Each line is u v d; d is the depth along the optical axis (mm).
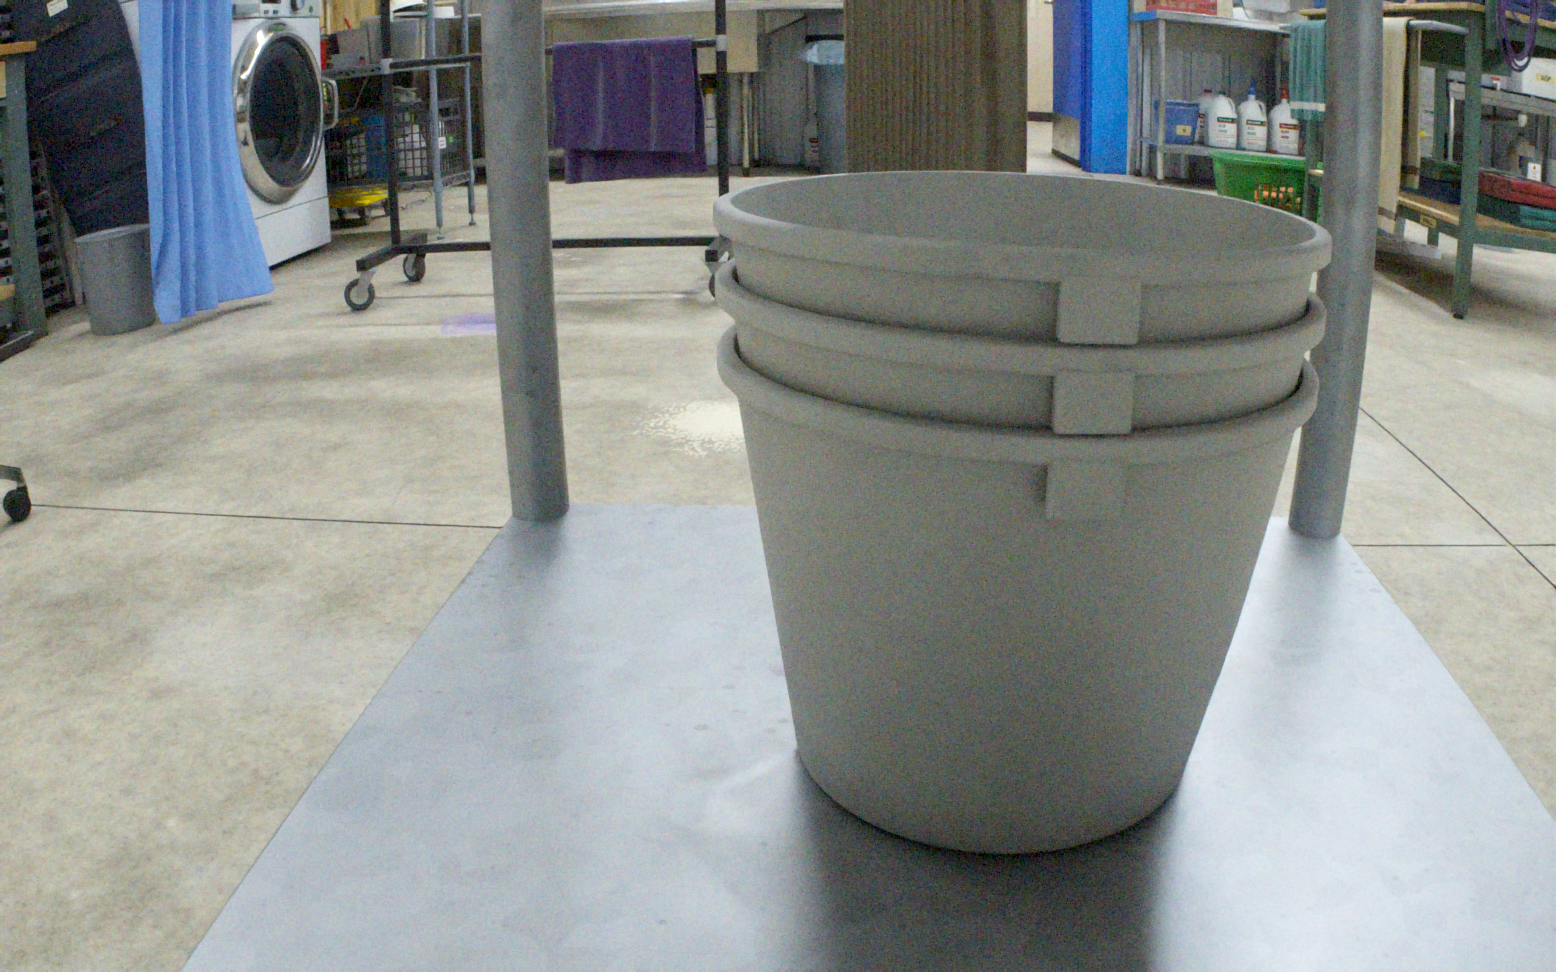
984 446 362
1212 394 366
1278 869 428
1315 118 3379
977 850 454
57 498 1574
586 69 2716
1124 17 5583
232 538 1429
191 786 903
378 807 487
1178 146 5232
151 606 1234
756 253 413
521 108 707
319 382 2153
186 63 2599
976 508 380
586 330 2481
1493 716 946
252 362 2333
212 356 2407
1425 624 1136
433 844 464
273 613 1227
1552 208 2605
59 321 2968
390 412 1948
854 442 392
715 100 6025
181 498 1570
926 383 371
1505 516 1413
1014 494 374
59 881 754
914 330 364
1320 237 390
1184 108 5249
